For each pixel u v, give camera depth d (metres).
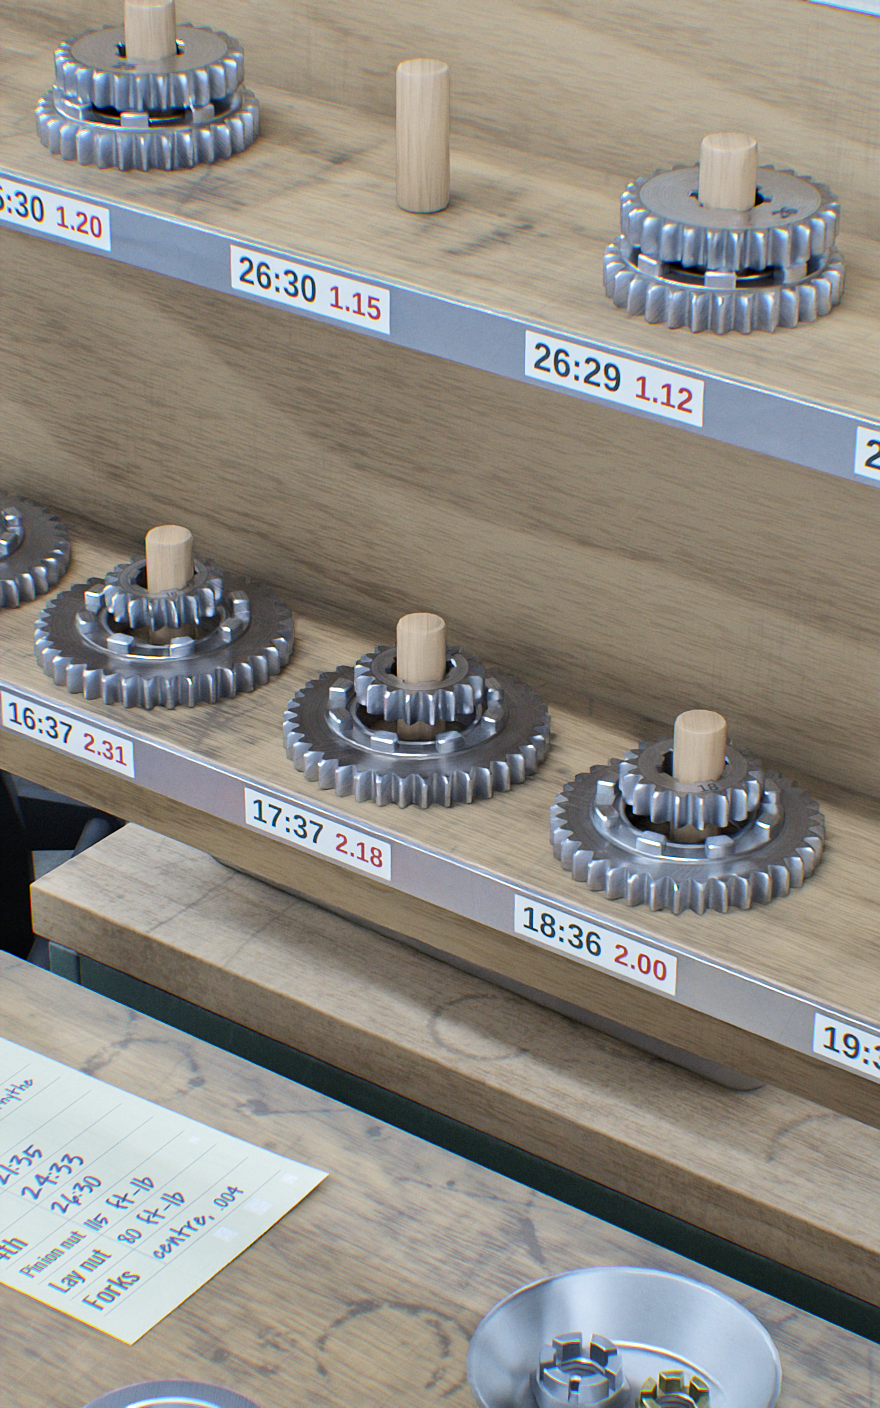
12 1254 1.482
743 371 1.094
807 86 1.188
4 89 1.332
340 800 1.291
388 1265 1.478
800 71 1.188
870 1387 1.409
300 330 1.381
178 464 1.455
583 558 1.337
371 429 1.379
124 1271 1.472
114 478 1.483
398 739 1.294
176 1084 1.595
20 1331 1.438
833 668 1.283
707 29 1.204
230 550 1.457
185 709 1.352
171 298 1.418
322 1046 1.670
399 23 1.287
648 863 1.227
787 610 1.286
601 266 1.173
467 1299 1.458
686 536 1.301
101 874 1.768
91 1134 1.559
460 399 1.343
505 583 1.368
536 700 1.338
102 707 1.353
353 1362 1.421
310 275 1.180
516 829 1.273
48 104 1.278
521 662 1.379
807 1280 1.532
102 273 1.437
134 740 1.334
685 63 1.216
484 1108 1.616
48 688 1.367
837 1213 1.521
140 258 1.228
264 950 1.706
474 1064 1.620
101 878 1.765
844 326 1.127
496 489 1.351
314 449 1.403
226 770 1.311
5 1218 1.504
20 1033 1.631
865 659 1.272
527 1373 1.411
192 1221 1.503
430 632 1.299
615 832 1.242
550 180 1.247
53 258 1.452
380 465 1.384
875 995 1.177
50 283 1.459
